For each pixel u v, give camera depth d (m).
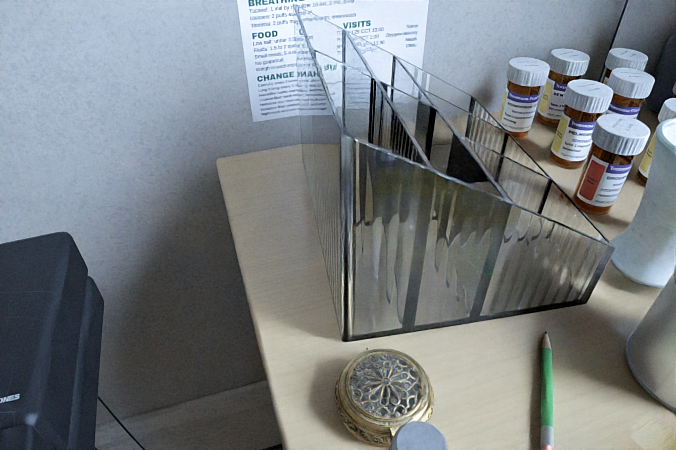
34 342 0.247
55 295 0.278
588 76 0.654
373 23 0.506
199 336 0.735
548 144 0.520
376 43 0.522
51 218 0.527
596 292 0.346
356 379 0.269
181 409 0.827
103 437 0.800
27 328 0.255
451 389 0.286
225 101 0.509
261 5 0.458
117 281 0.615
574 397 0.279
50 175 0.496
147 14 0.430
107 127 0.484
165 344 0.721
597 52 0.632
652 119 0.569
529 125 0.517
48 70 0.431
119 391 0.757
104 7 0.414
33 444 0.205
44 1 0.395
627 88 0.455
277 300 0.345
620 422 0.265
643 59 0.501
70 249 0.318
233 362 0.804
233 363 0.806
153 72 0.465
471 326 0.324
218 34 0.463
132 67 0.455
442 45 0.550
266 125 0.544
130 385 0.757
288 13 0.471
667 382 0.264
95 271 0.593
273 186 0.460
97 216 0.545
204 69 0.480
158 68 0.464
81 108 0.463
